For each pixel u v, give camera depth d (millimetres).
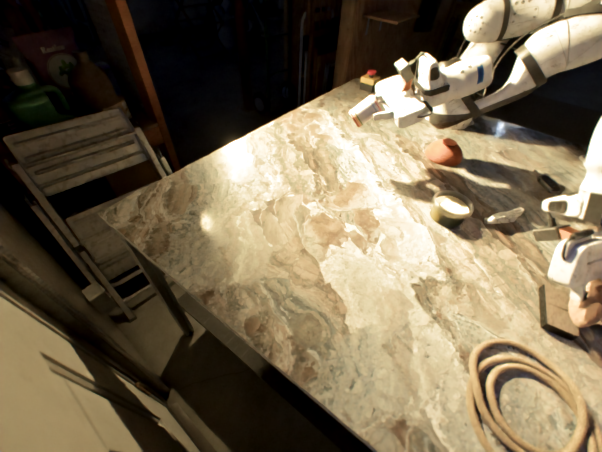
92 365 563
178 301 1064
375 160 901
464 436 407
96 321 736
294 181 803
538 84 701
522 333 521
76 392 390
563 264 450
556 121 2898
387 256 631
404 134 1031
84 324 617
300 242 646
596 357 497
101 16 1181
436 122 836
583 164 946
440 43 2926
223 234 651
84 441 302
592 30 601
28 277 480
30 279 484
